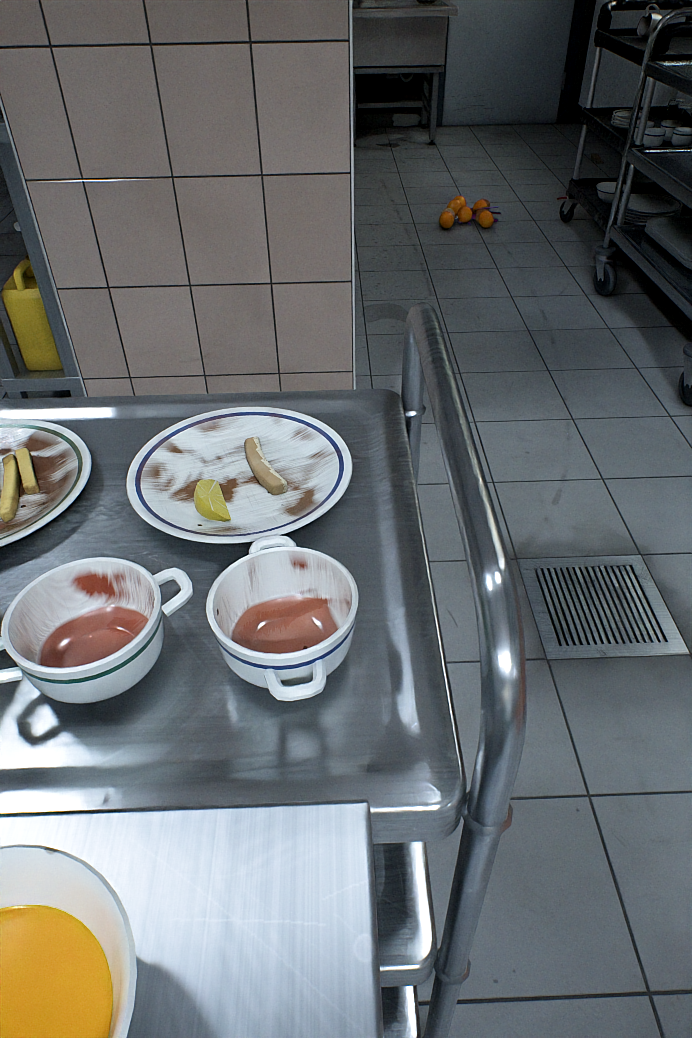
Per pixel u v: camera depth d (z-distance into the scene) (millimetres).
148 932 277
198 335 1842
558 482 1948
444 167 4325
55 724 481
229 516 624
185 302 1782
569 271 3075
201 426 727
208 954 271
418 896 649
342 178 1606
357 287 2969
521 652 383
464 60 4885
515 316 2740
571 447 2073
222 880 291
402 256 3227
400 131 5037
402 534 614
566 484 1940
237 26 1416
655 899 1128
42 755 463
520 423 2172
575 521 1823
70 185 1596
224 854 299
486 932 1095
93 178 1590
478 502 443
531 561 1714
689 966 1057
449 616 1584
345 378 1936
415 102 4952
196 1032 252
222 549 611
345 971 266
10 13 1390
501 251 3259
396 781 440
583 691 1429
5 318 2783
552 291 2914
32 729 478
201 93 1489
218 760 459
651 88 2571
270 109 1513
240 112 1514
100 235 1669
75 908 257
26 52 1432
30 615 502
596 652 1503
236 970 267
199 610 558
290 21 1414
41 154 1553
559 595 1629
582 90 4824
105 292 1758
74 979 244
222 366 1900
